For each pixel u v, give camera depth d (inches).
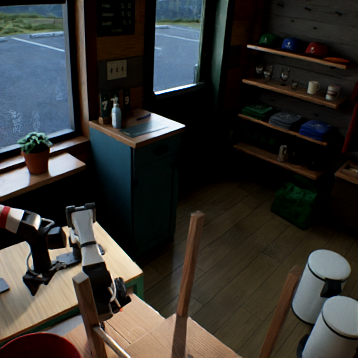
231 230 115.96
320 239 114.57
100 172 91.43
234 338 79.17
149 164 85.06
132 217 88.78
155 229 97.94
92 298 32.49
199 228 41.79
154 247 105.44
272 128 137.40
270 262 103.30
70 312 47.56
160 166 88.66
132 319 48.12
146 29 90.53
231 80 131.23
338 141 120.97
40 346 38.69
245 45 129.74
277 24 121.46
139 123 88.16
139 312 49.31
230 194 136.07
